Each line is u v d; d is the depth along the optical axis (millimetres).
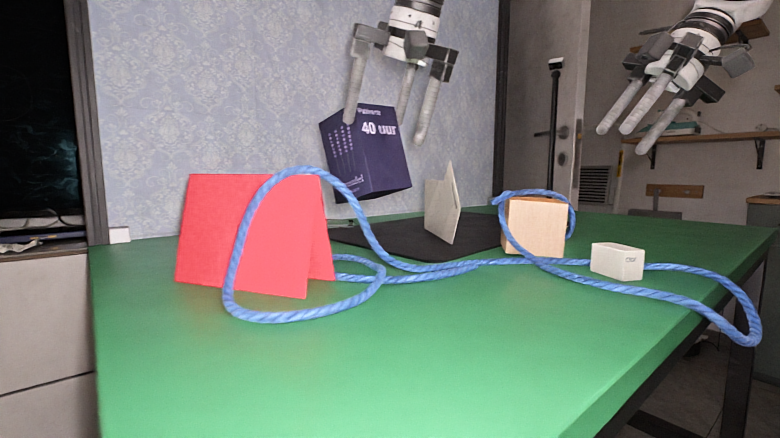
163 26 692
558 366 250
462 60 1226
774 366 1542
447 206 635
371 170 550
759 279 840
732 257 562
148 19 677
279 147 857
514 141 1923
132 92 672
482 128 1327
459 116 1243
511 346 279
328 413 202
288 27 844
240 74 787
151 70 687
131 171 682
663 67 524
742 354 872
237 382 231
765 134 1576
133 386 226
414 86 1103
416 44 429
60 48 886
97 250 600
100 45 638
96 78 638
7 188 853
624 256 435
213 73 754
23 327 693
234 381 232
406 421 196
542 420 197
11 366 688
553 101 1174
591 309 352
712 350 1892
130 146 678
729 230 812
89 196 624
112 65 650
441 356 263
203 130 752
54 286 715
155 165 705
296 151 884
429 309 352
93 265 508
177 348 274
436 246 617
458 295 391
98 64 638
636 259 440
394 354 266
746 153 1821
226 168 787
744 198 1838
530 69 1770
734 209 1870
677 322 326
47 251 708
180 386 227
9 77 838
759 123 1778
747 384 869
